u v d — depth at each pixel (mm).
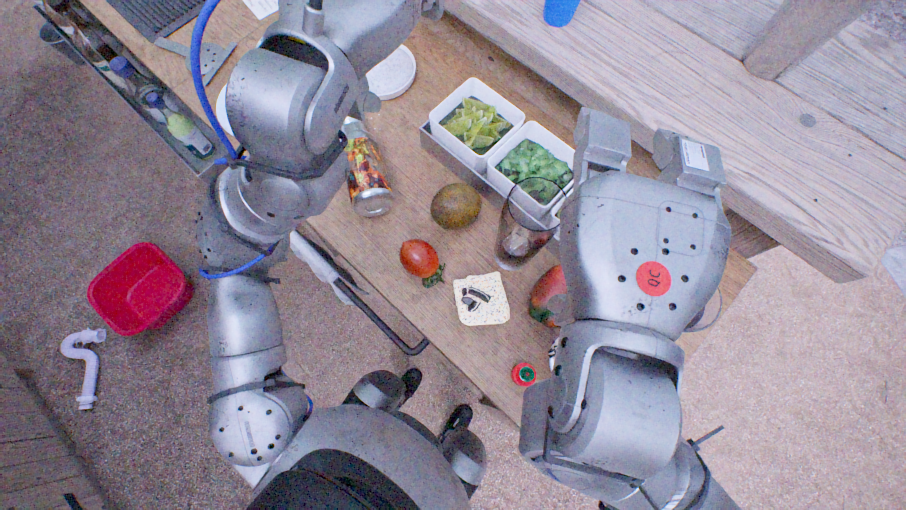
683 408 1395
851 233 448
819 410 1385
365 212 606
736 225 578
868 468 1327
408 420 693
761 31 492
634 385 170
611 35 542
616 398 166
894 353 1439
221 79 732
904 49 525
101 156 1759
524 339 577
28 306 1554
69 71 1909
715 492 232
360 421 385
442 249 622
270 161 230
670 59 528
